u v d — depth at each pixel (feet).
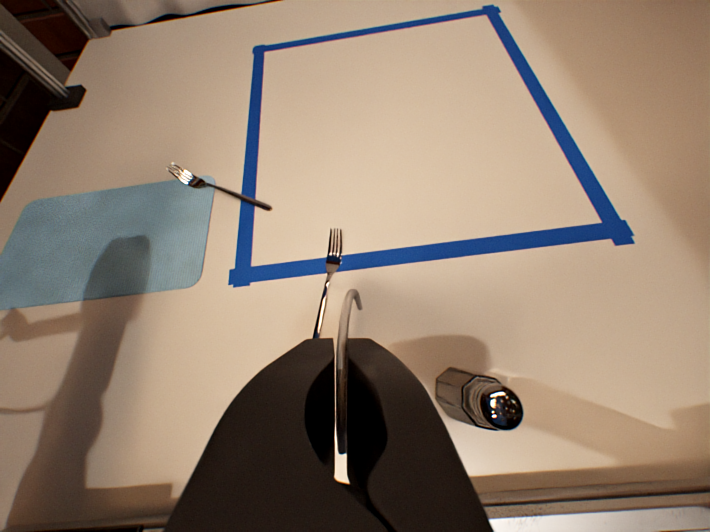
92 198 1.364
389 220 1.147
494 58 1.497
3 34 1.416
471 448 0.803
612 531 0.609
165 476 0.854
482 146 1.257
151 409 0.938
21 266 1.236
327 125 1.418
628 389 0.823
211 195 1.292
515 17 1.628
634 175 1.115
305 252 1.126
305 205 1.224
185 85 1.690
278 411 0.234
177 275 1.133
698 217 1.016
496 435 0.810
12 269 1.234
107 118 1.635
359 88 1.511
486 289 0.988
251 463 0.187
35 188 1.450
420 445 0.203
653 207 1.051
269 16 1.924
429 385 0.881
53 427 0.947
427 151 1.278
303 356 0.344
